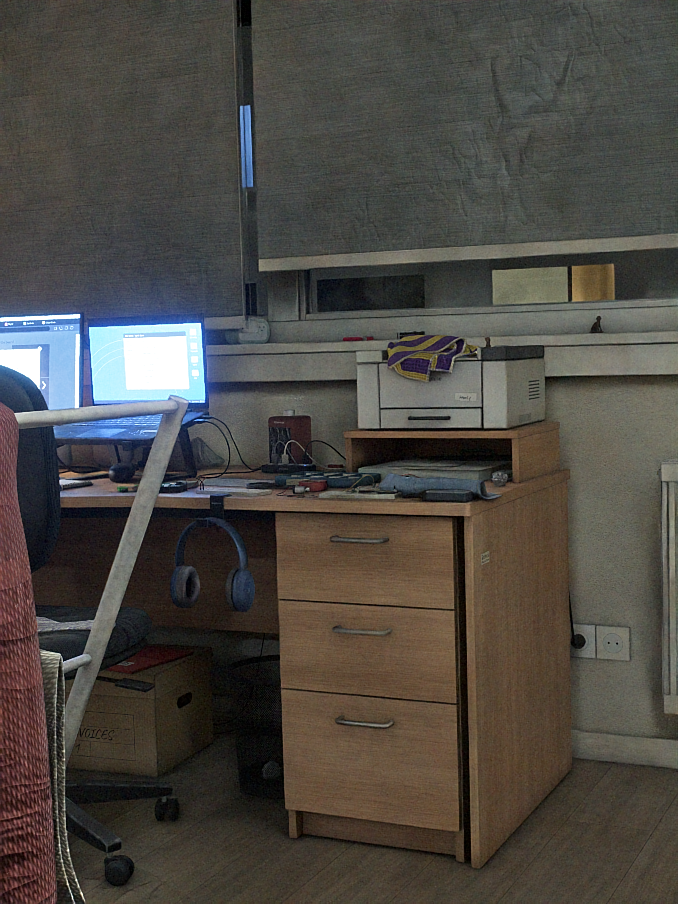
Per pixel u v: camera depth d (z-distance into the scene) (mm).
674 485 3156
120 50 3776
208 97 3669
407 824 2762
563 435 3365
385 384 3087
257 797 3184
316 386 3644
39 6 3881
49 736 681
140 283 3808
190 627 3686
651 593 3305
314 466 3357
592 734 3385
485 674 2723
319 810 2847
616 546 3332
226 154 3659
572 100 3248
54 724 674
